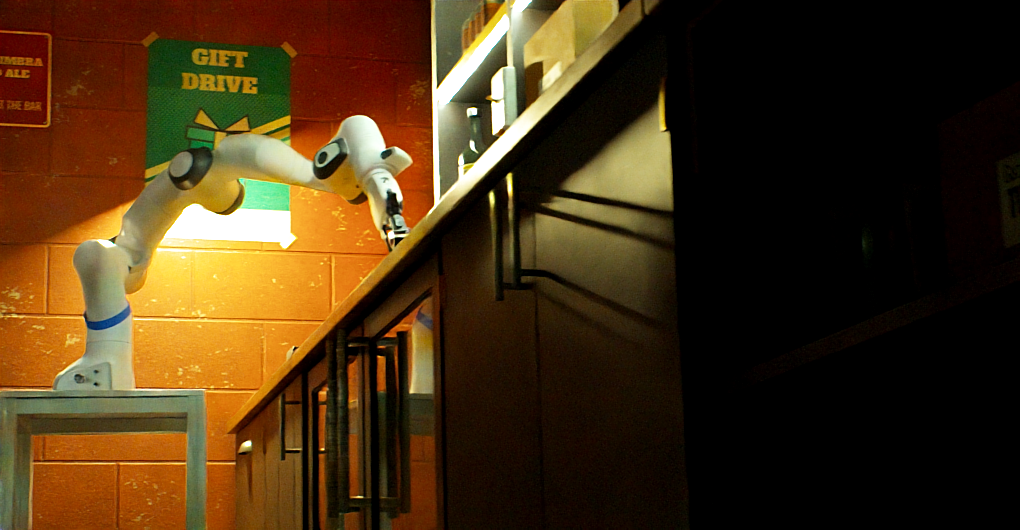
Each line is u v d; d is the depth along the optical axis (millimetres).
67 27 5270
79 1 5297
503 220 2532
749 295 1882
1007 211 1448
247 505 4854
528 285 2405
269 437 4525
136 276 4506
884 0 1914
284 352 5248
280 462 4348
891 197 1957
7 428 4183
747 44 1946
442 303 2849
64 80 5233
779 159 1927
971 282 1393
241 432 5013
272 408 4492
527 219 2420
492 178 2553
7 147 5144
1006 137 1455
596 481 2114
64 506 4976
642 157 2000
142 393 4244
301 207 5357
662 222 1934
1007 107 1455
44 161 5166
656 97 1964
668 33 1949
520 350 2431
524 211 2434
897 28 2000
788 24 1966
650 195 1972
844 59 1977
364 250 5385
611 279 2086
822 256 1916
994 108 1472
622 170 2062
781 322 1886
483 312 2618
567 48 3389
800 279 1903
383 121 5491
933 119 1994
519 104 3669
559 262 2278
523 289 2411
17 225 5104
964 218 1506
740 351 1865
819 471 1861
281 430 4085
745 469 1838
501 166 2494
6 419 4188
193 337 5180
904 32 2007
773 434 1855
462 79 4134
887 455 1888
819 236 1921
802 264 1907
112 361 4379
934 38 2017
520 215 2452
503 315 2516
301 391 4096
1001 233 1456
